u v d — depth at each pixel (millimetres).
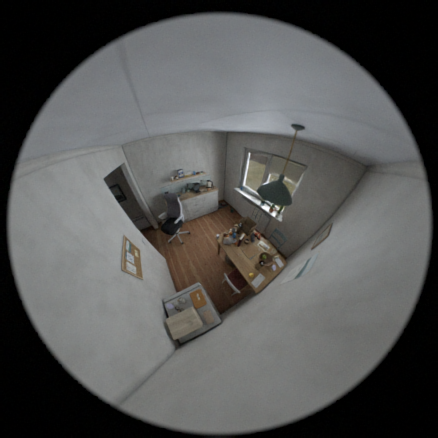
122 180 1662
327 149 784
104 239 540
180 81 127
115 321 297
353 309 96
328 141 475
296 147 1150
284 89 129
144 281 874
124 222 960
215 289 1812
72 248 247
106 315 270
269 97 196
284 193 744
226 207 3678
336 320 115
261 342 250
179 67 77
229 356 252
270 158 1721
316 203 1256
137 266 874
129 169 1576
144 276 928
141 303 624
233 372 153
